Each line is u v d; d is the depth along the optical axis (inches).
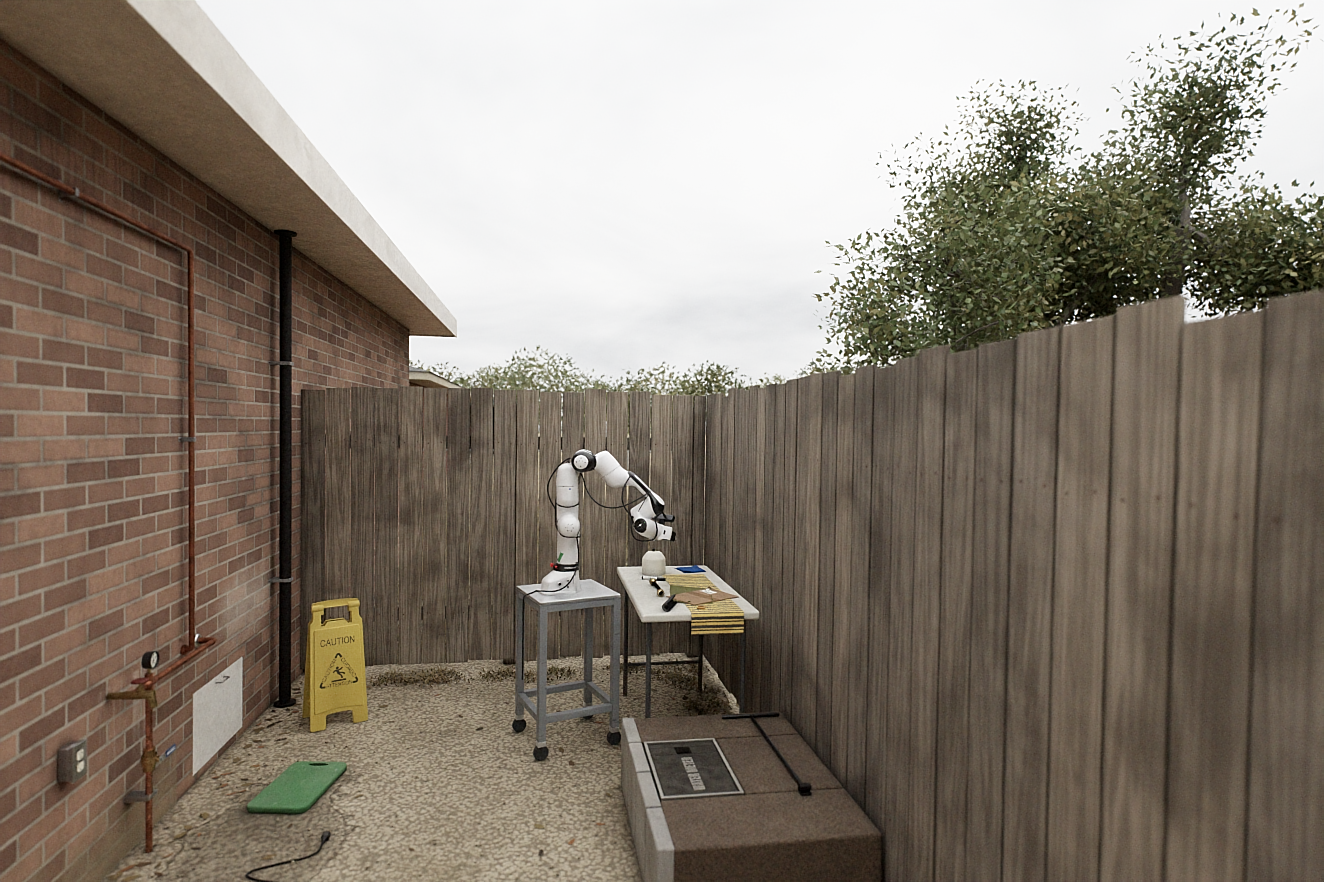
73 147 90.17
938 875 78.41
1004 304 337.20
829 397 109.22
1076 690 58.55
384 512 178.67
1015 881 65.80
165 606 113.07
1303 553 41.19
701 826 91.22
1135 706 52.82
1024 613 64.83
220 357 131.28
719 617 128.63
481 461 181.91
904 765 85.75
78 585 91.88
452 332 318.99
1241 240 428.92
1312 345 40.82
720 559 174.47
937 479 79.03
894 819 88.05
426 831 109.87
